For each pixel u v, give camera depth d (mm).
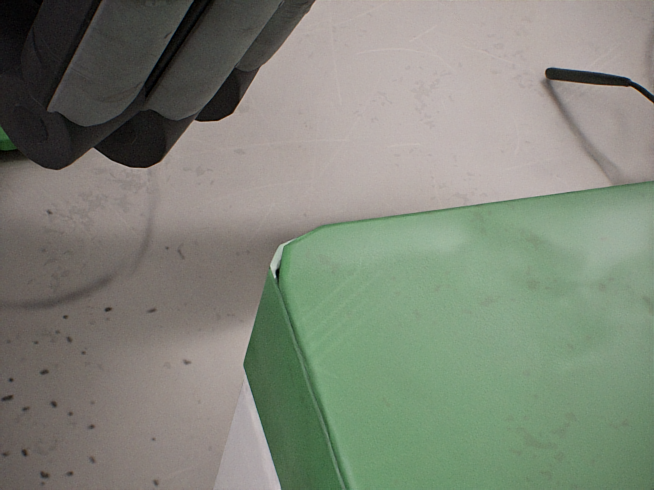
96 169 468
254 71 398
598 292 308
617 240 317
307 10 379
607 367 298
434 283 302
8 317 431
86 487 405
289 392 299
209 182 473
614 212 321
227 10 327
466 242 309
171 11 297
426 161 495
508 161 502
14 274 440
